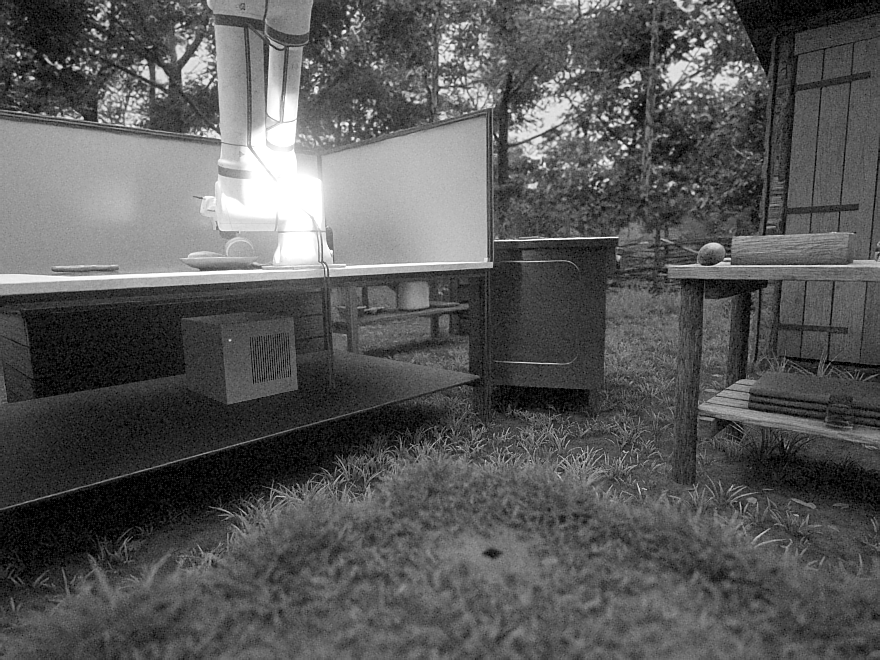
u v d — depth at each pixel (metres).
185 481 1.939
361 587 0.713
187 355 2.371
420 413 2.591
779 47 3.223
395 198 2.822
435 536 0.860
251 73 1.572
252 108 1.611
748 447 2.064
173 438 1.758
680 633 0.631
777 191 3.299
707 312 6.499
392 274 2.028
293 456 2.213
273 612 0.670
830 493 1.768
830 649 0.597
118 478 1.456
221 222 1.706
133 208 2.556
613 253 2.464
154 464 1.538
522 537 0.851
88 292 1.338
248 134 1.622
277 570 0.746
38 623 0.601
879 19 2.884
